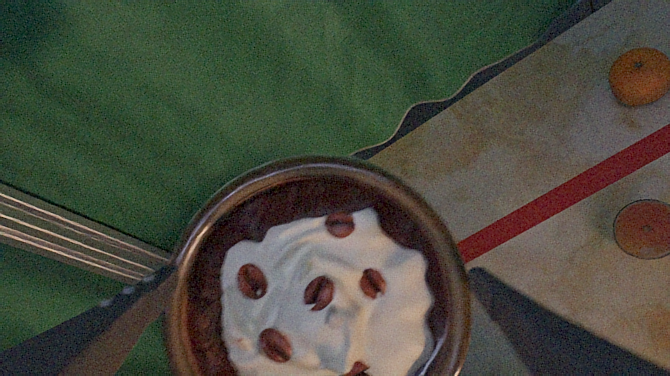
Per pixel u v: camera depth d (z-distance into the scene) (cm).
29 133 50.1
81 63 44.6
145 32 45.2
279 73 52.7
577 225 47.7
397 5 49.6
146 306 12.2
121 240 61.1
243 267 14.6
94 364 9.5
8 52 42.0
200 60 49.2
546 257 48.0
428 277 15.9
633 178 46.8
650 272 43.0
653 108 48.5
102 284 62.6
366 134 62.5
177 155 56.0
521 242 49.8
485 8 53.2
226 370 15.3
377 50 55.5
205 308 15.4
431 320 15.8
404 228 16.0
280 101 56.1
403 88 61.3
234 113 54.5
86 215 60.0
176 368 14.3
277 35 48.2
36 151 51.7
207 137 55.1
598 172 48.7
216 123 54.0
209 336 15.4
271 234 15.1
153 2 43.7
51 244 55.2
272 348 13.7
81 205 58.6
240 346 14.8
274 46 49.3
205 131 54.3
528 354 10.7
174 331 14.4
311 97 56.2
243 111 55.0
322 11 49.7
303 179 16.0
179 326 14.6
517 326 11.3
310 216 15.9
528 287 47.7
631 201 46.1
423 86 60.2
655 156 46.6
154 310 12.6
